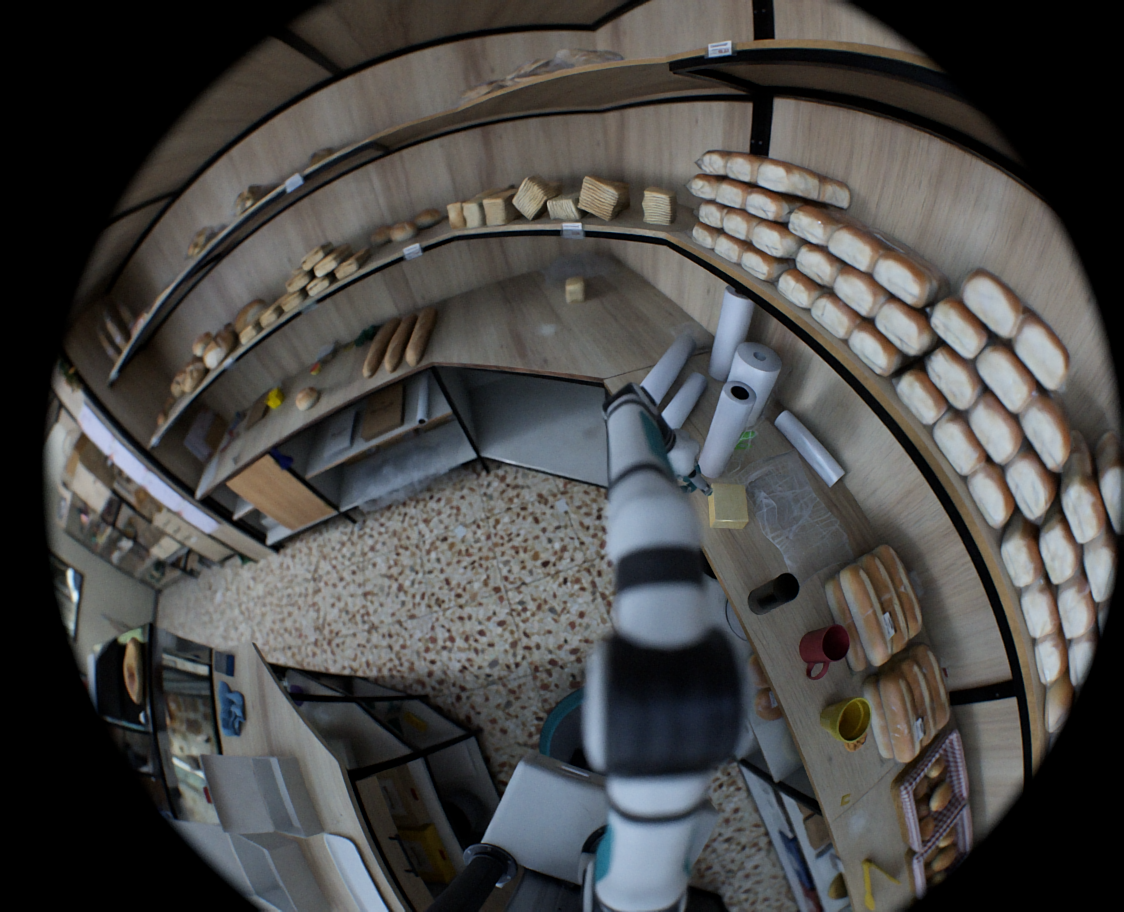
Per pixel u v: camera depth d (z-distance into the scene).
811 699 0.487
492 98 0.510
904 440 0.321
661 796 0.127
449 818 0.578
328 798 0.326
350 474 1.836
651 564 0.203
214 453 1.155
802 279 0.416
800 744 0.434
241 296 0.885
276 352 1.253
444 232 0.934
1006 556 0.161
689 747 0.124
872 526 0.683
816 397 0.781
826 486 0.768
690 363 1.070
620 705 0.138
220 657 0.455
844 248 0.303
